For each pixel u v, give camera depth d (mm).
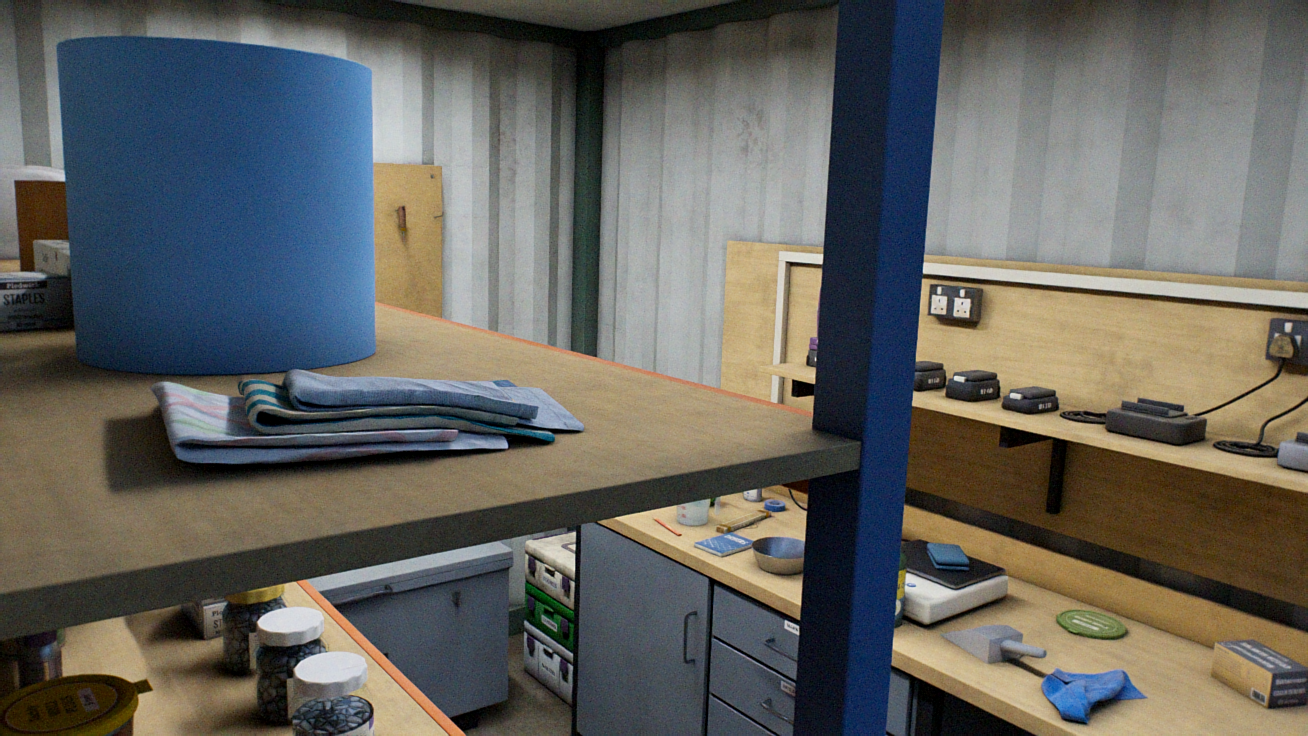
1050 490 2460
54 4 2874
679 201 3613
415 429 433
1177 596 2236
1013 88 2499
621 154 3861
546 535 4238
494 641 3395
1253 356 2086
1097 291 2348
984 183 2595
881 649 510
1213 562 2183
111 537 312
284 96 586
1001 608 2366
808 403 3135
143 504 346
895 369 482
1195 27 2176
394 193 3561
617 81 3906
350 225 640
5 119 2875
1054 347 2447
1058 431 2135
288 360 611
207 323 586
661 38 3666
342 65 617
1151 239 2287
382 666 1081
